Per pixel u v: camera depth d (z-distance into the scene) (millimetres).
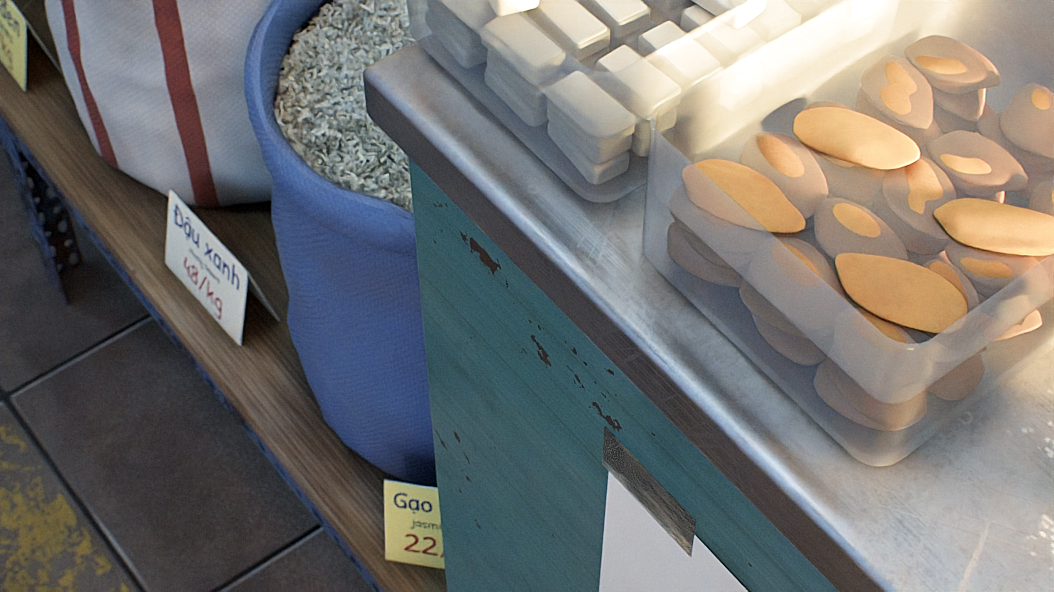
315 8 1152
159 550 1573
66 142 1470
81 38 1308
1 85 1512
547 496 875
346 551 1285
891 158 662
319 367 1185
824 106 688
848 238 647
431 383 934
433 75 751
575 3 724
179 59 1276
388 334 1102
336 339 1140
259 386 1315
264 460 1631
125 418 1661
